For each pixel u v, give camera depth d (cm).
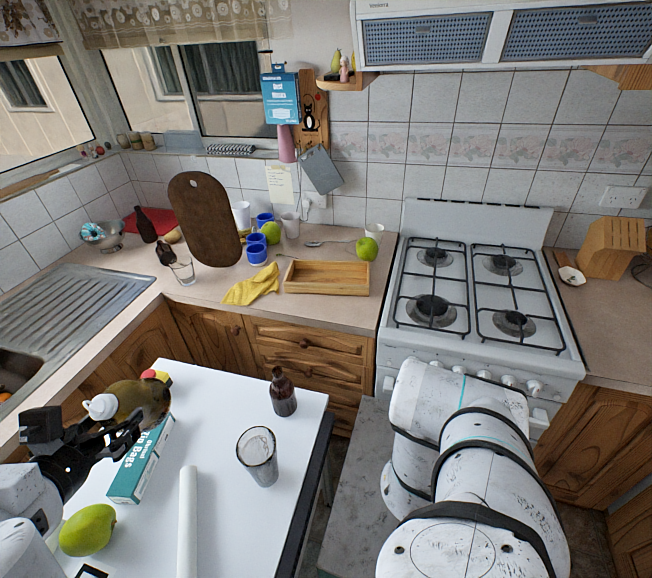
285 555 69.4
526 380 93.3
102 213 166.1
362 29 71.2
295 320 113.4
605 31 61.8
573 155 113.9
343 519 76.0
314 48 117.7
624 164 111.2
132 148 170.5
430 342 95.8
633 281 116.1
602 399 94.5
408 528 23.0
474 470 30.3
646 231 118.0
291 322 114.6
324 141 134.6
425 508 24.7
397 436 64.1
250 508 76.2
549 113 108.9
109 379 111.5
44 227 141.4
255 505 76.6
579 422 104.3
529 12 61.7
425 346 95.9
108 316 117.2
